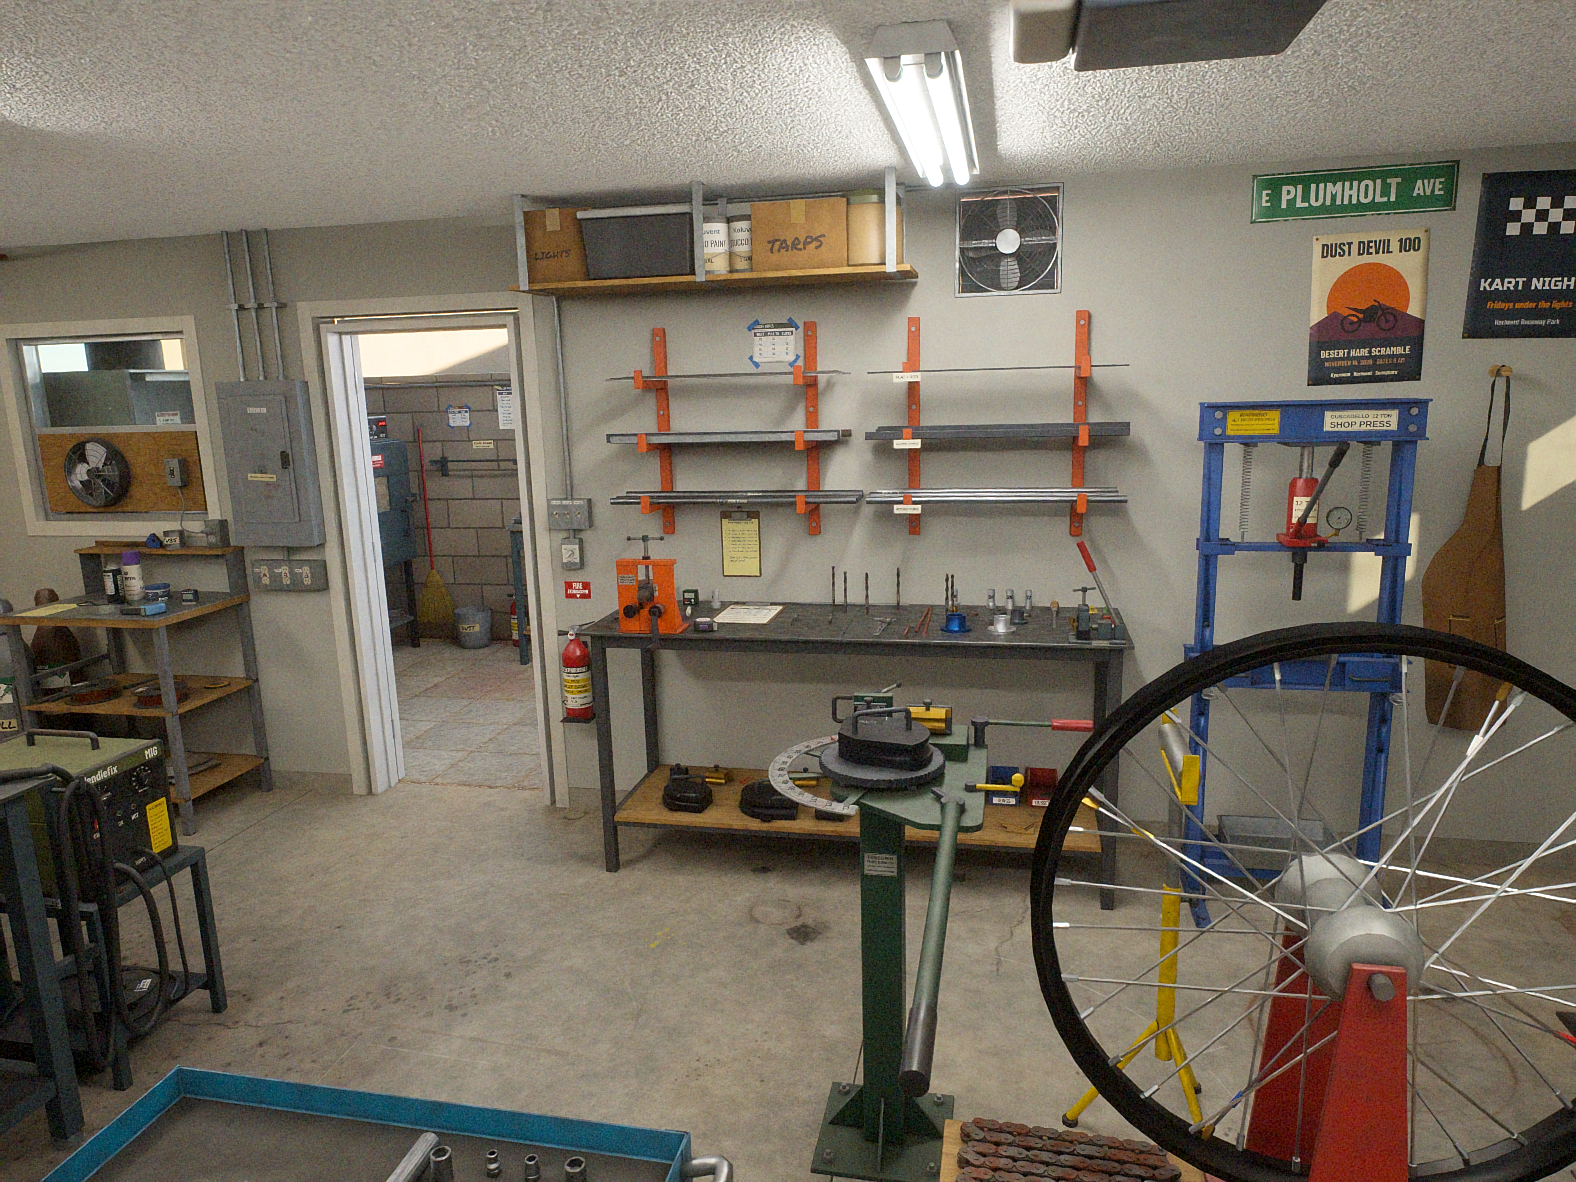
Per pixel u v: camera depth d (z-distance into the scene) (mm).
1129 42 1428
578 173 3221
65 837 2403
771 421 3874
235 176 3120
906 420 3769
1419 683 3581
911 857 3836
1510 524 3424
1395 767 3653
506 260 3965
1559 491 3375
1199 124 2812
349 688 4490
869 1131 2392
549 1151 1274
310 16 1816
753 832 3639
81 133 2563
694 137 2793
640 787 3994
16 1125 2551
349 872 3847
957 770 2267
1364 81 2428
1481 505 3371
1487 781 3599
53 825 2460
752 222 3429
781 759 2330
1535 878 3545
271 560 4393
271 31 1886
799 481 3898
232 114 2434
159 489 4535
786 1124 2479
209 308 4273
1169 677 947
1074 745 3879
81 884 2595
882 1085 2361
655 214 3469
